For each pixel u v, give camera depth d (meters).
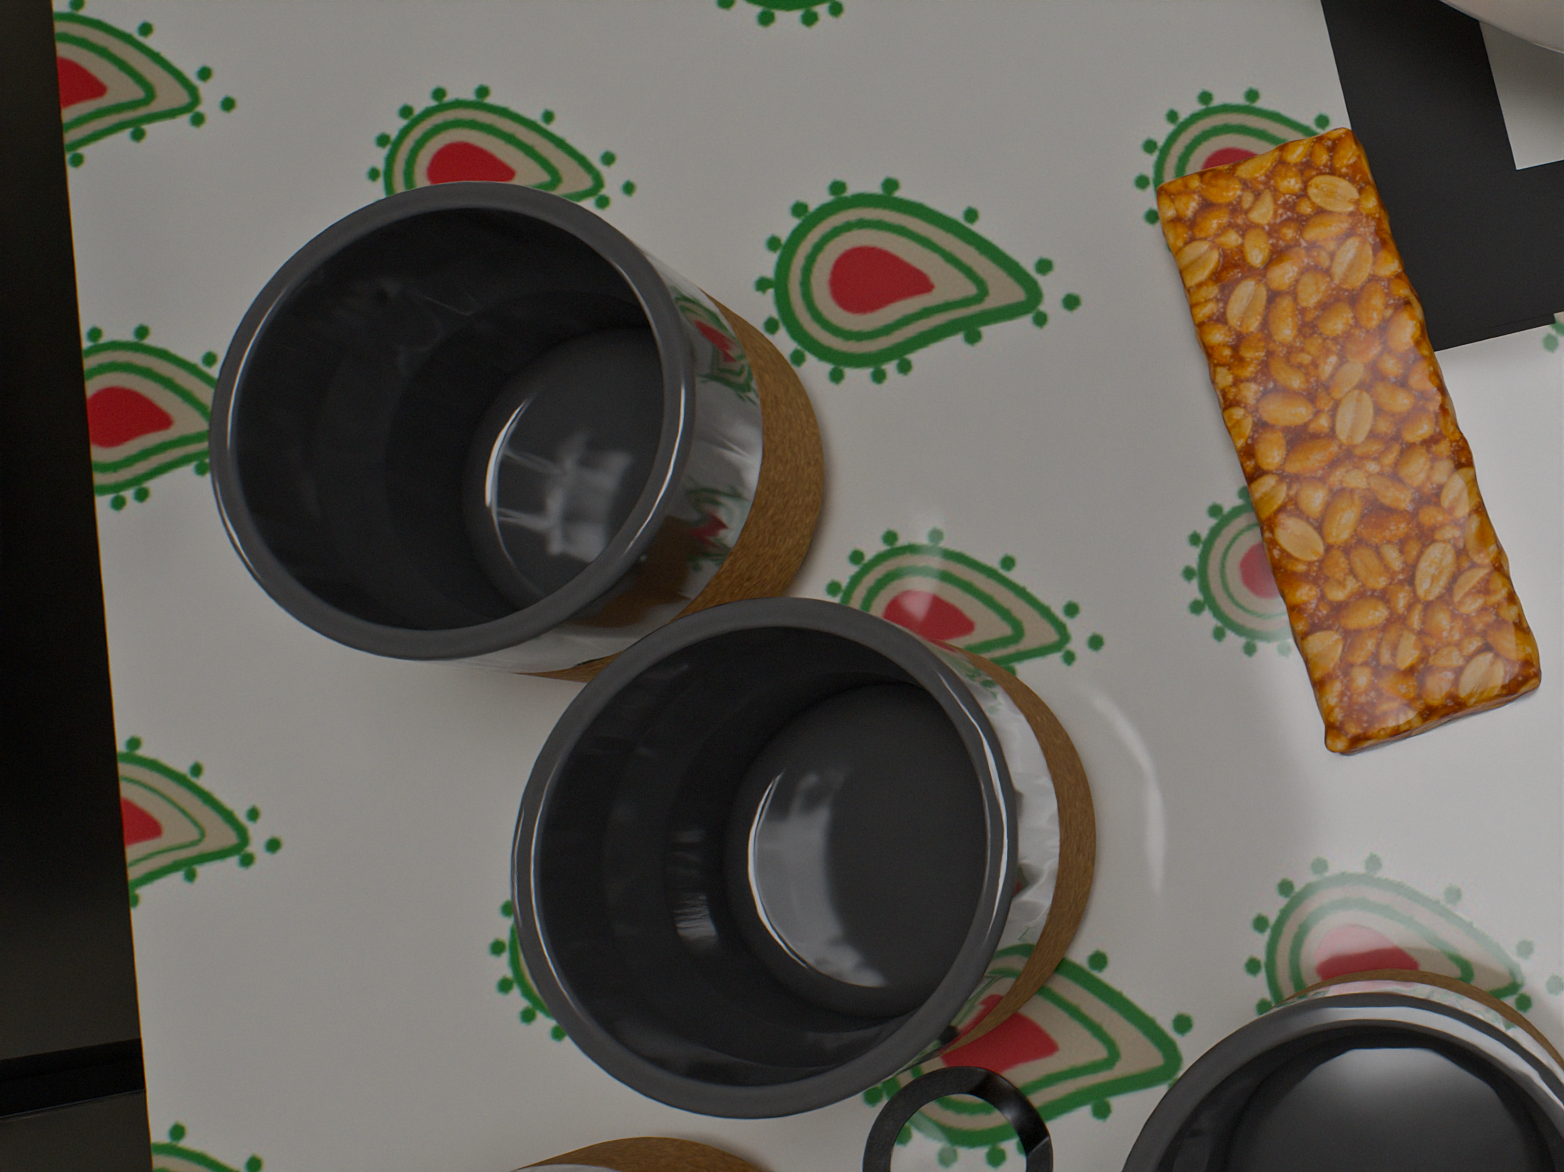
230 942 0.420
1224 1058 0.331
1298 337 0.427
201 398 0.442
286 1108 0.413
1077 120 0.452
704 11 0.458
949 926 0.408
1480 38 0.454
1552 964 0.416
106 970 0.575
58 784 0.578
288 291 0.359
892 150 0.451
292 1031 0.416
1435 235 0.446
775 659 0.375
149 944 0.420
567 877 0.349
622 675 0.345
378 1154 0.411
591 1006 0.337
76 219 0.451
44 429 0.617
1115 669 0.428
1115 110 0.452
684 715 0.373
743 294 0.445
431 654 0.346
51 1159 0.536
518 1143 0.412
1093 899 0.419
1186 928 0.418
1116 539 0.434
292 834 0.424
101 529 0.437
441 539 0.408
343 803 0.425
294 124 0.454
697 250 0.447
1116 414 0.439
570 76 0.456
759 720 0.397
